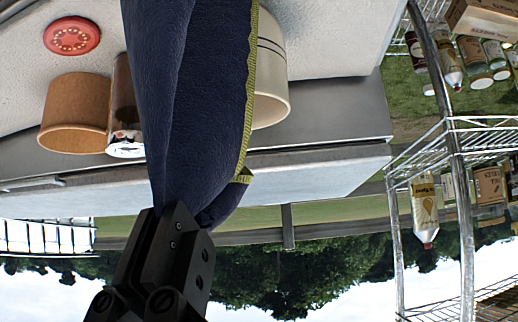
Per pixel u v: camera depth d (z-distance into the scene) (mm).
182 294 98
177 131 146
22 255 1592
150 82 120
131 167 453
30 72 303
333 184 587
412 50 801
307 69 403
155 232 116
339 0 269
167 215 120
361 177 536
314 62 386
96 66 334
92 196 513
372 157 422
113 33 281
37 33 238
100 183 447
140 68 123
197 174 142
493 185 684
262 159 433
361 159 423
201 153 146
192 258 111
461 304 402
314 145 437
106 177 447
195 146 146
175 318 85
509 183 708
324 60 382
